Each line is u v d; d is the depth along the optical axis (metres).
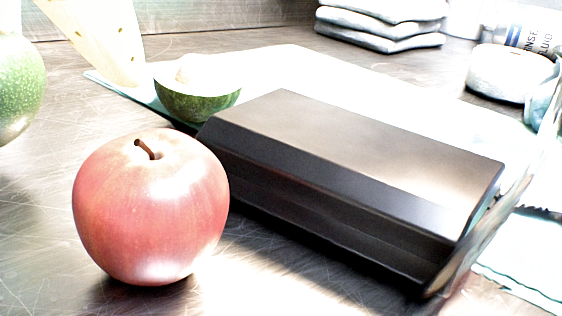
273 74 0.566
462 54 0.838
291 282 0.257
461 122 0.518
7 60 0.273
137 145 0.210
